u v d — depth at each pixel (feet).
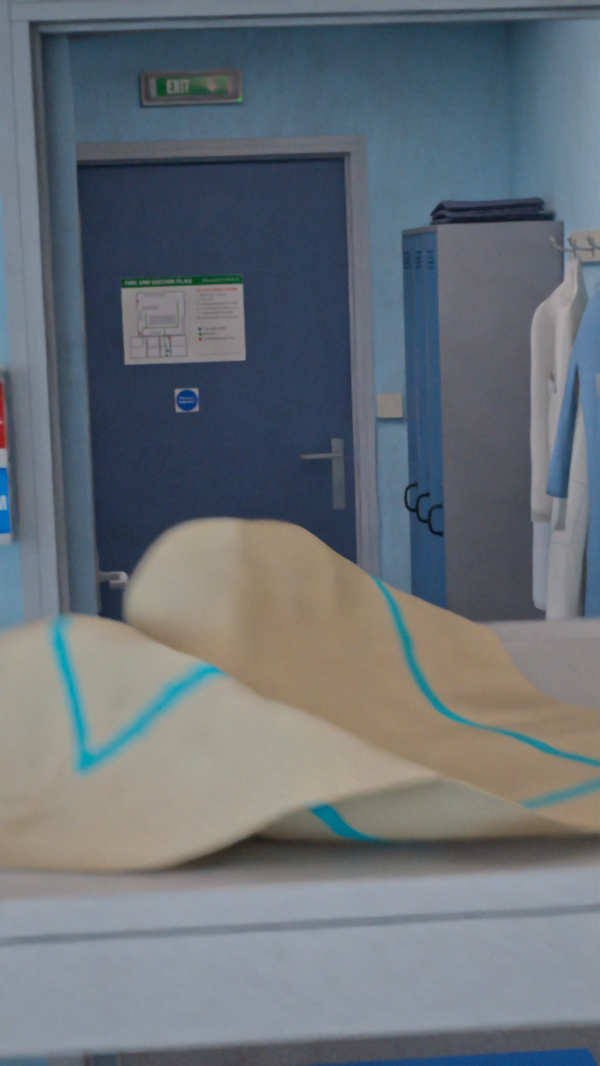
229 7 10.370
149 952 1.530
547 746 2.003
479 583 20.243
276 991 1.541
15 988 1.526
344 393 23.197
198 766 1.692
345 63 22.460
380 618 2.134
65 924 1.522
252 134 22.495
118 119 22.373
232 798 1.644
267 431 23.195
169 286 22.890
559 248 19.042
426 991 1.549
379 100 22.540
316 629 2.044
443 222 20.212
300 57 22.418
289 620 2.013
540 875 1.543
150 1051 14.498
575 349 17.367
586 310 17.251
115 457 23.116
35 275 10.485
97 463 23.111
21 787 1.871
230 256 22.899
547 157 20.506
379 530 23.193
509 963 1.550
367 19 10.574
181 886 1.625
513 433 20.063
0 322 10.538
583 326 17.231
